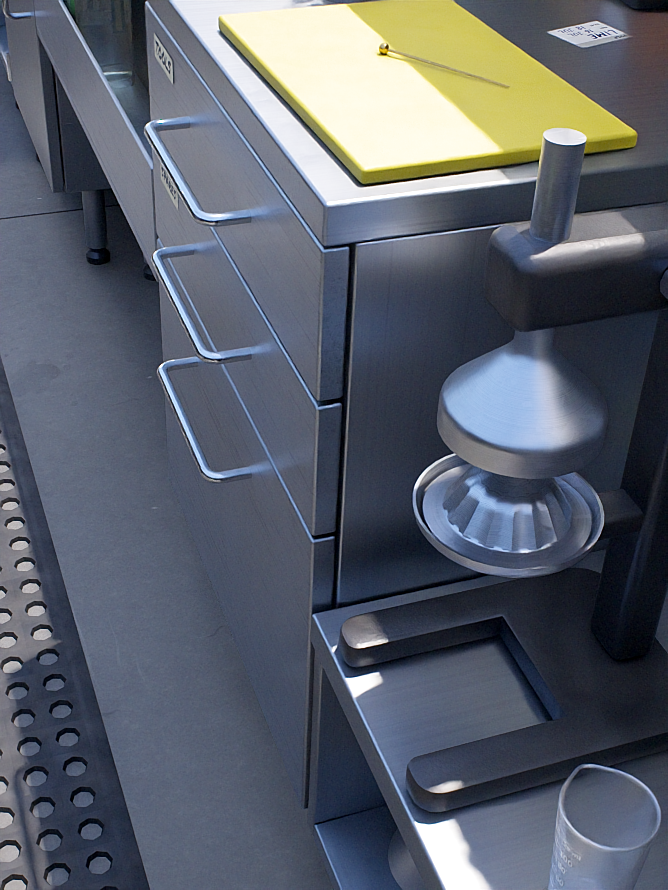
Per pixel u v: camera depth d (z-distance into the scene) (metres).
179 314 1.050
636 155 0.846
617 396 0.951
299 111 0.870
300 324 0.863
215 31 1.007
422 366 0.870
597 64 0.981
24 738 1.376
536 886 0.788
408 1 1.048
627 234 0.688
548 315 0.686
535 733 0.852
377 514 0.938
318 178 0.799
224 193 1.000
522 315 0.683
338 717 1.032
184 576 1.599
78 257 2.245
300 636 1.016
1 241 2.281
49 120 2.029
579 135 0.654
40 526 1.657
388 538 0.957
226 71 0.940
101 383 1.934
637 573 0.853
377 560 0.967
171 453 1.443
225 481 1.075
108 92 1.425
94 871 1.254
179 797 1.329
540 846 0.811
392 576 0.983
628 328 0.915
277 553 1.041
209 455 1.238
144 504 1.709
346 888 1.056
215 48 0.977
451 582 1.010
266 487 1.038
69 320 2.076
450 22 1.010
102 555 1.624
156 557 1.625
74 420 1.855
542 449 0.713
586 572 0.982
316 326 0.829
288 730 1.117
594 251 0.677
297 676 1.049
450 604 0.948
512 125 0.848
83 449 1.800
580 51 1.003
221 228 1.030
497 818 0.827
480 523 0.774
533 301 0.677
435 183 0.799
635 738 0.853
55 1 1.692
